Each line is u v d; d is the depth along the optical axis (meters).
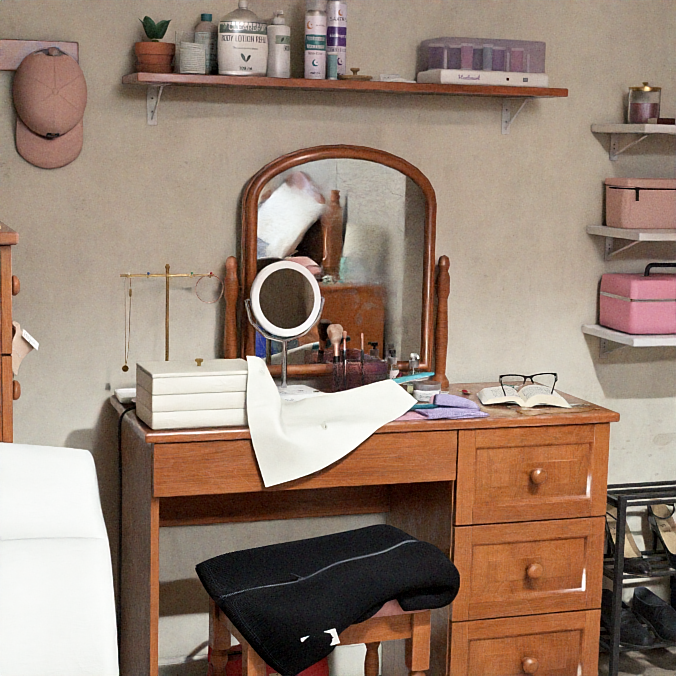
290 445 2.940
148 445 2.938
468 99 3.497
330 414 3.073
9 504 1.983
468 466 3.126
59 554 1.932
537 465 3.182
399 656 3.487
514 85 3.334
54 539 1.949
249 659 2.786
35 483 2.037
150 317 3.320
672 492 3.844
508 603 3.206
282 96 3.347
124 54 3.217
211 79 3.086
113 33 3.202
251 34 3.143
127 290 3.294
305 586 2.830
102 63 3.204
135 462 3.090
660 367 3.778
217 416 2.942
